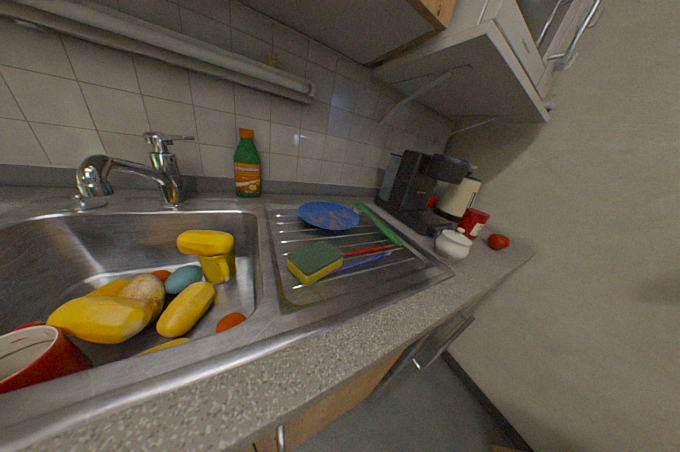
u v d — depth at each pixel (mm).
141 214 347
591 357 538
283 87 454
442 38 370
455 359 962
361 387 483
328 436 647
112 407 118
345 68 532
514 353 723
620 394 487
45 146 333
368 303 262
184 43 316
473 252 517
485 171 806
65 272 306
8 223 243
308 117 557
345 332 216
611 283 503
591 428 535
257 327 196
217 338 176
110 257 350
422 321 254
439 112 798
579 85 539
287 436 372
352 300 262
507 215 738
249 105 469
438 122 836
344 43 453
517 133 692
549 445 623
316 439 634
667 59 407
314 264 278
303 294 261
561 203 593
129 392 126
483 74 405
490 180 789
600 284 522
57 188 360
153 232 370
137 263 379
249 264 484
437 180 554
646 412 449
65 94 315
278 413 138
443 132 888
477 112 669
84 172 181
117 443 106
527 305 685
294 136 566
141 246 370
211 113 439
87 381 126
